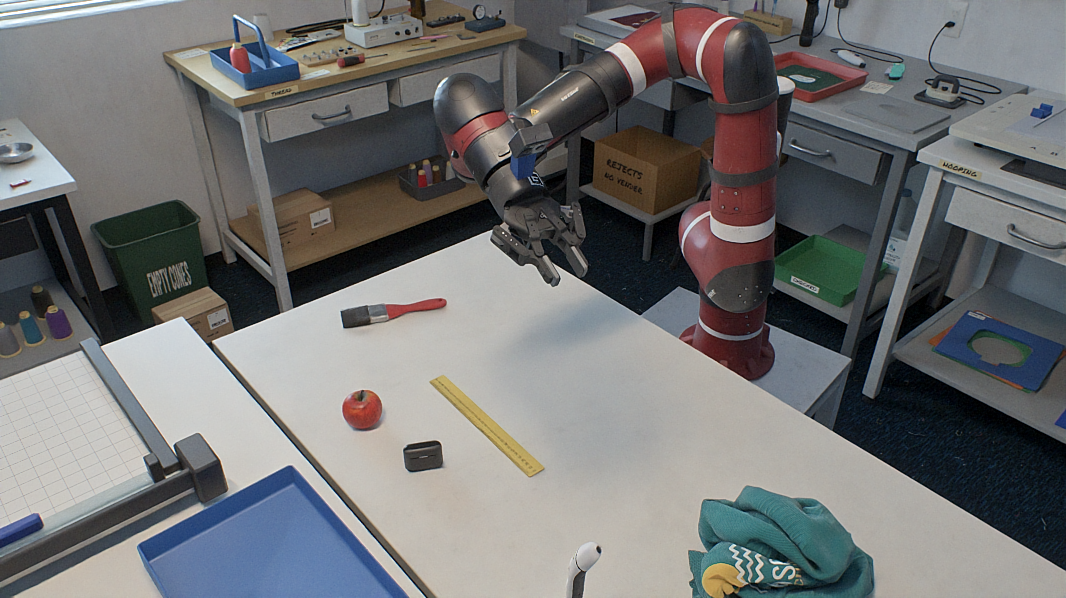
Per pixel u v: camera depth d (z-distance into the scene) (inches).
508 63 128.86
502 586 46.46
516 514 50.79
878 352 104.04
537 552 48.41
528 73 162.39
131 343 59.91
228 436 51.92
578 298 70.68
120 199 121.26
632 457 54.90
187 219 124.14
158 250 117.47
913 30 114.55
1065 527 91.53
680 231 62.43
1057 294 112.83
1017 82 106.96
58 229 117.48
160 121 120.15
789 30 124.61
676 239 144.18
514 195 42.09
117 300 127.40
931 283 119.44
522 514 50.79
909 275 96.81
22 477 47.11
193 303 117.76
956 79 98.81
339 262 137.26
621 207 137.24
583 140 175.59
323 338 65.76
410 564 47.68
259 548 44.58
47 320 104.22
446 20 128.41
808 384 67.66
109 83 113.57
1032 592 46.44
